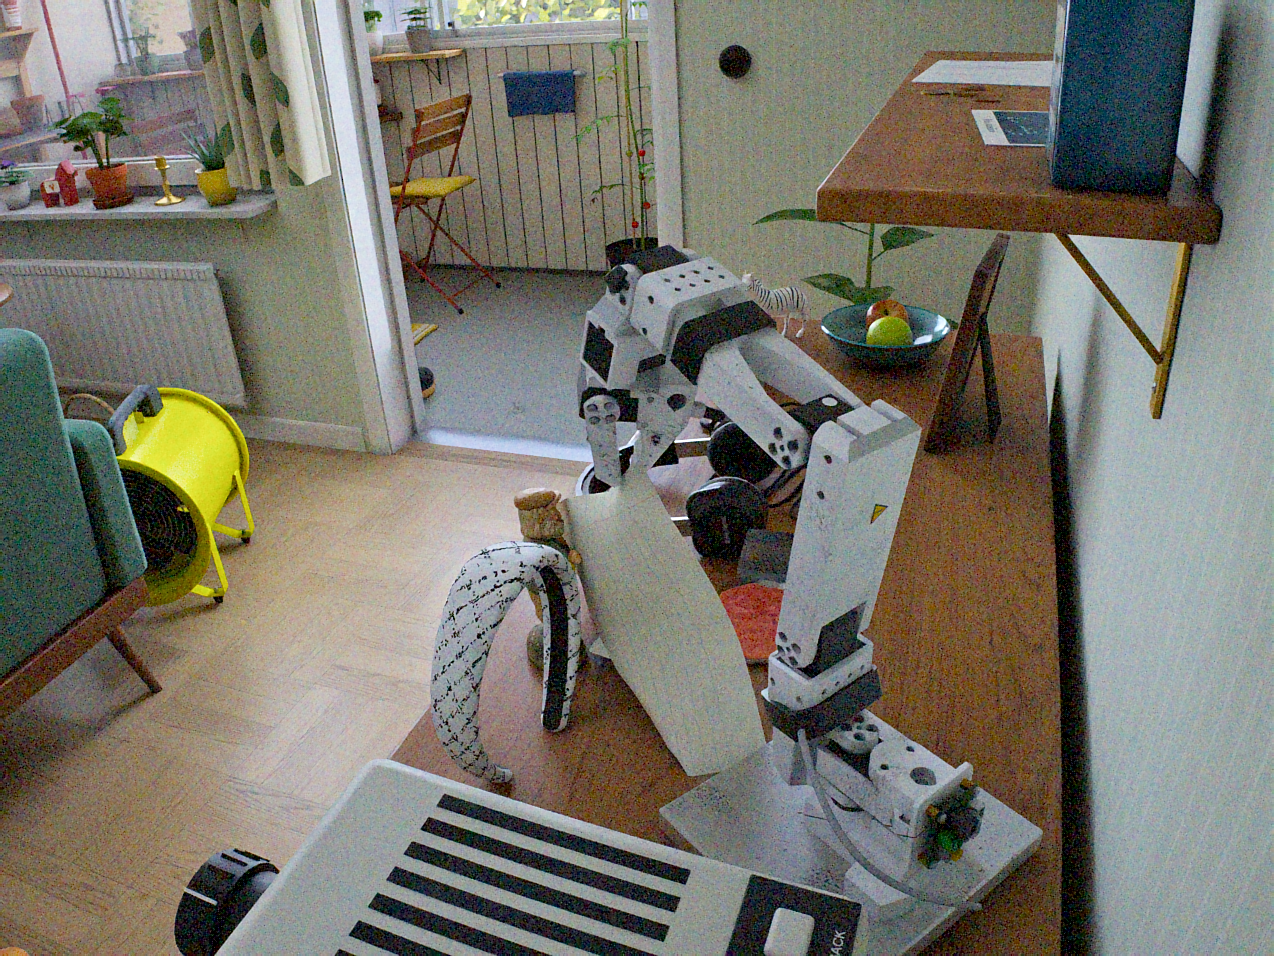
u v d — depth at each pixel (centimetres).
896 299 210.1
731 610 75.1
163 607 218.3
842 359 122.3
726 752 62.4
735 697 63.5
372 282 261.5
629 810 60.0
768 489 94.0
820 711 51.0
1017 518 87.0
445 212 431.4
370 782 44.9
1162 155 44.8
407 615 211.4
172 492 205.6
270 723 182.2
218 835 157.5
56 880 148.7
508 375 328.8
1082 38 43.6
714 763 62.2
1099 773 58.5
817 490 44.7
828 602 48.3
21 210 277.8
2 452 145.0
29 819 160.8
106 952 136.5
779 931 37.9
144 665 188.4
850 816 53.5
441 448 282.9
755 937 38.0
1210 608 38.9
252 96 214.1
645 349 55.0
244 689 191.4
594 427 58.6
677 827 56.4
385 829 42.5
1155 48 42.7
